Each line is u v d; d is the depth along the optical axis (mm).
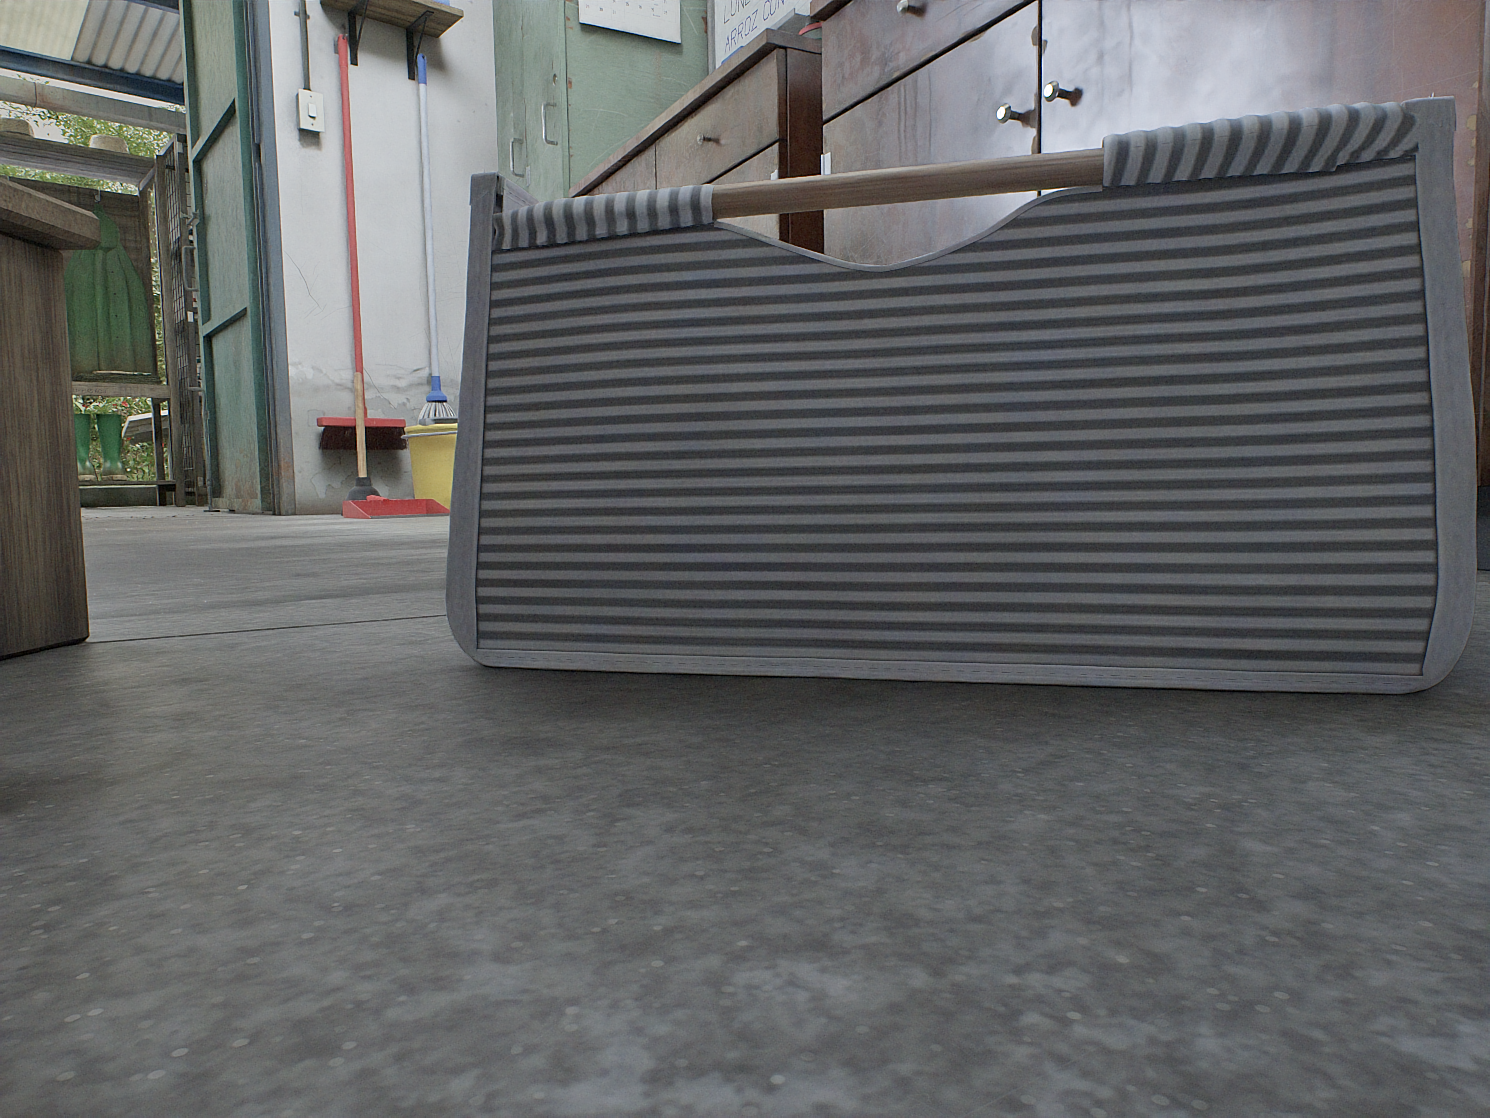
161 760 313
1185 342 391
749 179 1731
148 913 200
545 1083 141
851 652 425
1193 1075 140
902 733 330
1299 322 381
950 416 414
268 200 3048
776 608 433
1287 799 257
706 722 350
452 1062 146
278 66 3046
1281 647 381
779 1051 148
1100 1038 150
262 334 3136
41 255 535
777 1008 160
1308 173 377
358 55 3199
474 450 467
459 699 395
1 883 217
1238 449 387
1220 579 387
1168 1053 145
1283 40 876
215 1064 147
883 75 1375
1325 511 379
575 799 267
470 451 468
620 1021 157
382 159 3266
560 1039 152
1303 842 227
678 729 341
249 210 3188
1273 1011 156
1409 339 373
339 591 814
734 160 1774
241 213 3330
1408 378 373
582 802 265
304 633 582
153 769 303
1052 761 295
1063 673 401
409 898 205
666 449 440
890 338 419
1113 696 379
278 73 3046
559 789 276
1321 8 845
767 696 390
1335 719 338
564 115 2506
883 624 420
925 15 1291
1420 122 368
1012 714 354
